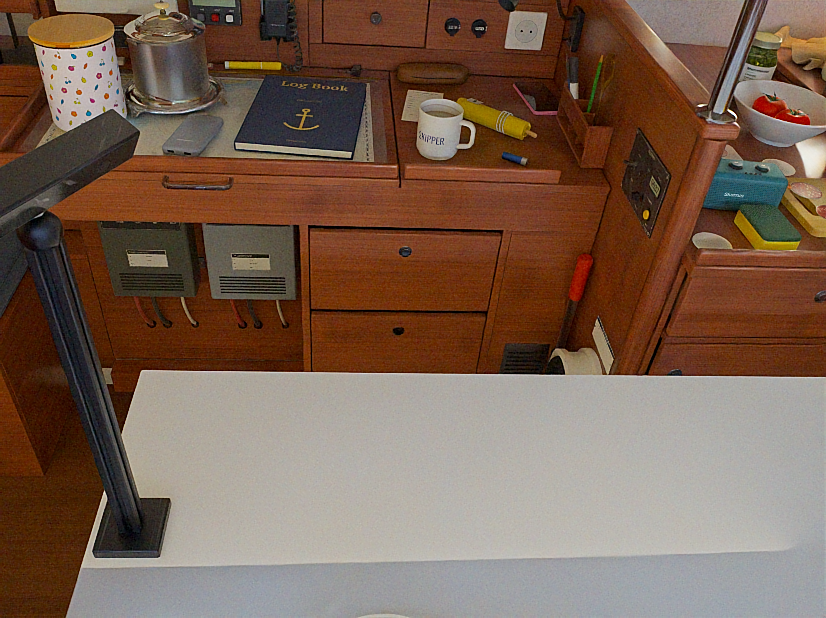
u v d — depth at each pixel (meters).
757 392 0.893
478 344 1.560
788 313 1.173
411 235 1.361
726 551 0.716
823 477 0.797
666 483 0.775
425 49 1.615
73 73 1.222
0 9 1.421
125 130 0.483
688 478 0.782
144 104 1.372
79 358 0.520
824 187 1.271
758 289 1.134
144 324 1.846
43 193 0.431
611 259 1.320
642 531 0.727
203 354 1.929
